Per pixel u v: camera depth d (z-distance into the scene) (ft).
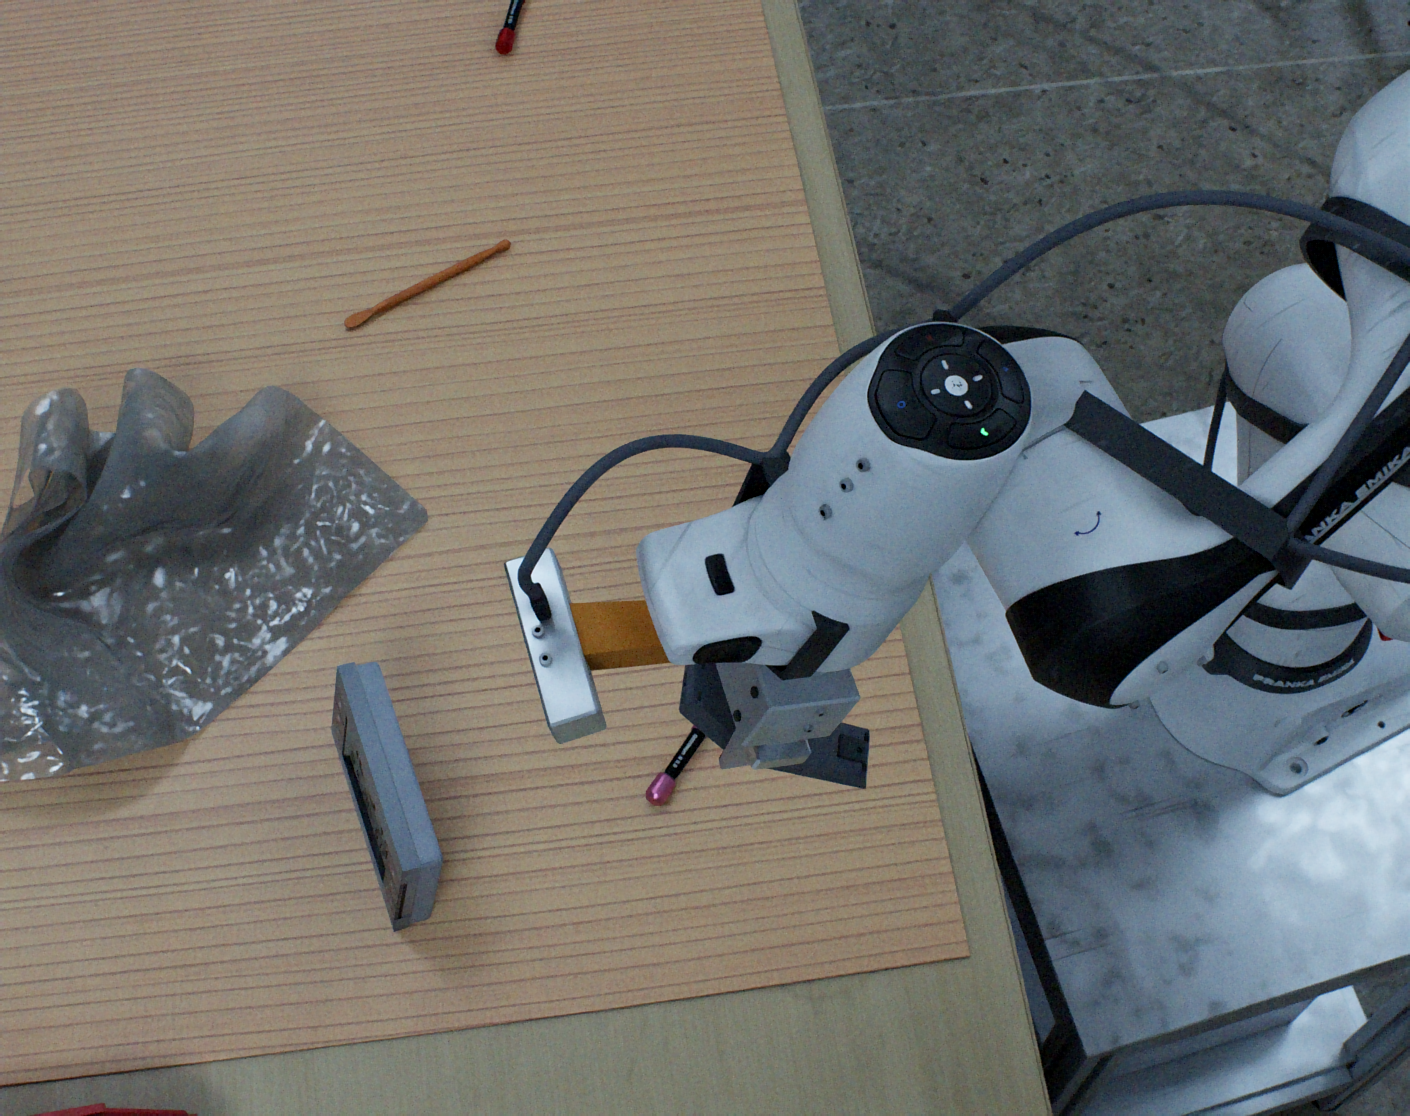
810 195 5.249
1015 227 8.321
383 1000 4.204
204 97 5.419
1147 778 4.740
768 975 4.229
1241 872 4.623
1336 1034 6.170
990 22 8.886
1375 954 4.522
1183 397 7.910
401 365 4.984
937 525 2.808
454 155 5.310
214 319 5.056
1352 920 4.563
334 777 4.451
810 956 4.249
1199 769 4.750
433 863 4.038
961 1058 4.147
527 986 4.219
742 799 4.424
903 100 8.659
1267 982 4.494
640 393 4.940
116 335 5.034
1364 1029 5.969
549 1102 4.106
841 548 2.880
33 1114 4.087
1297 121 8.612
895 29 8.863
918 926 4.280
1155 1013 4.462
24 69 5.480
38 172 5.298
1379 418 2.795
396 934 4.275
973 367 2.778
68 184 5.276
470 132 5.349
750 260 5.137
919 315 8.102
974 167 8.477
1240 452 4.072
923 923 4.283
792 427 3.114
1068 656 2.882
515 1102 4.106
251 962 4.243
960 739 4.499
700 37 5.512
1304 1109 6.539
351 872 4.343
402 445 4.870
